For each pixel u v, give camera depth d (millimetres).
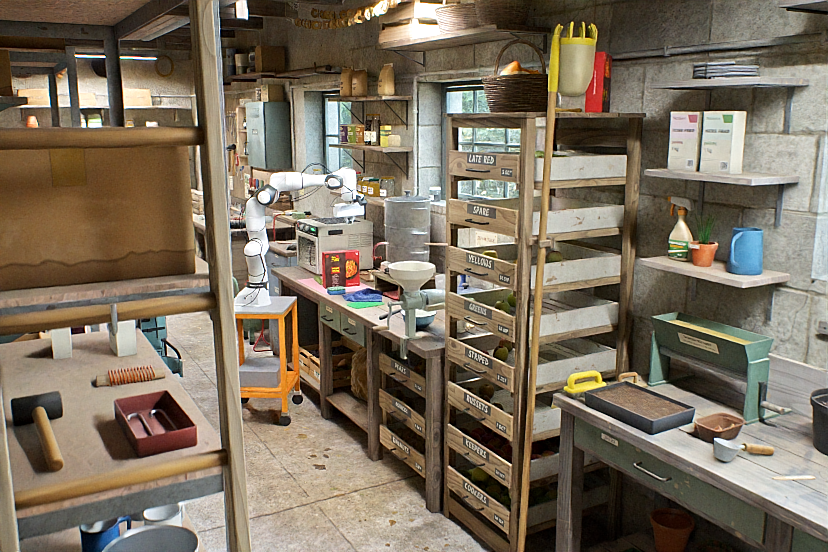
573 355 3327
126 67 8920
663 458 2247
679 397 2644
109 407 1625
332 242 4880
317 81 5802
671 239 2723
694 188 2799
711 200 2738
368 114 4783
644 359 3105
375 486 3797
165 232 1286
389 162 4898
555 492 3220
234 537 1263
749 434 2338
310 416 4681
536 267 2765
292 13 5995
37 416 1486
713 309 2778
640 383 2736
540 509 3112
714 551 2734
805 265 2444
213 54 1153
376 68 4925
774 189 2514
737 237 2431
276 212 6866
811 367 2434
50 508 1222
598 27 3145
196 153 9362
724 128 2473
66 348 1950
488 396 3345
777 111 2476
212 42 1151
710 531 2894
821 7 2174
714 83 2399
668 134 2879
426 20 3932
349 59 5267
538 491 3229
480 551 3231
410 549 3246
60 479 1304
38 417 1481
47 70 3825
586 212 2953
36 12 1807
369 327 3836
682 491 2231
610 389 2608
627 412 2398
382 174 5002
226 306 1204
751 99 2555
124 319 1148
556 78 2631
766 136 2520
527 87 2906
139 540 1583
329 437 4376
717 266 2615
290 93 6331
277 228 6453
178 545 1596
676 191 2873
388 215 4207
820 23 2321
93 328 3202
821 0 2061
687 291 2875
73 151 1198
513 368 2906
